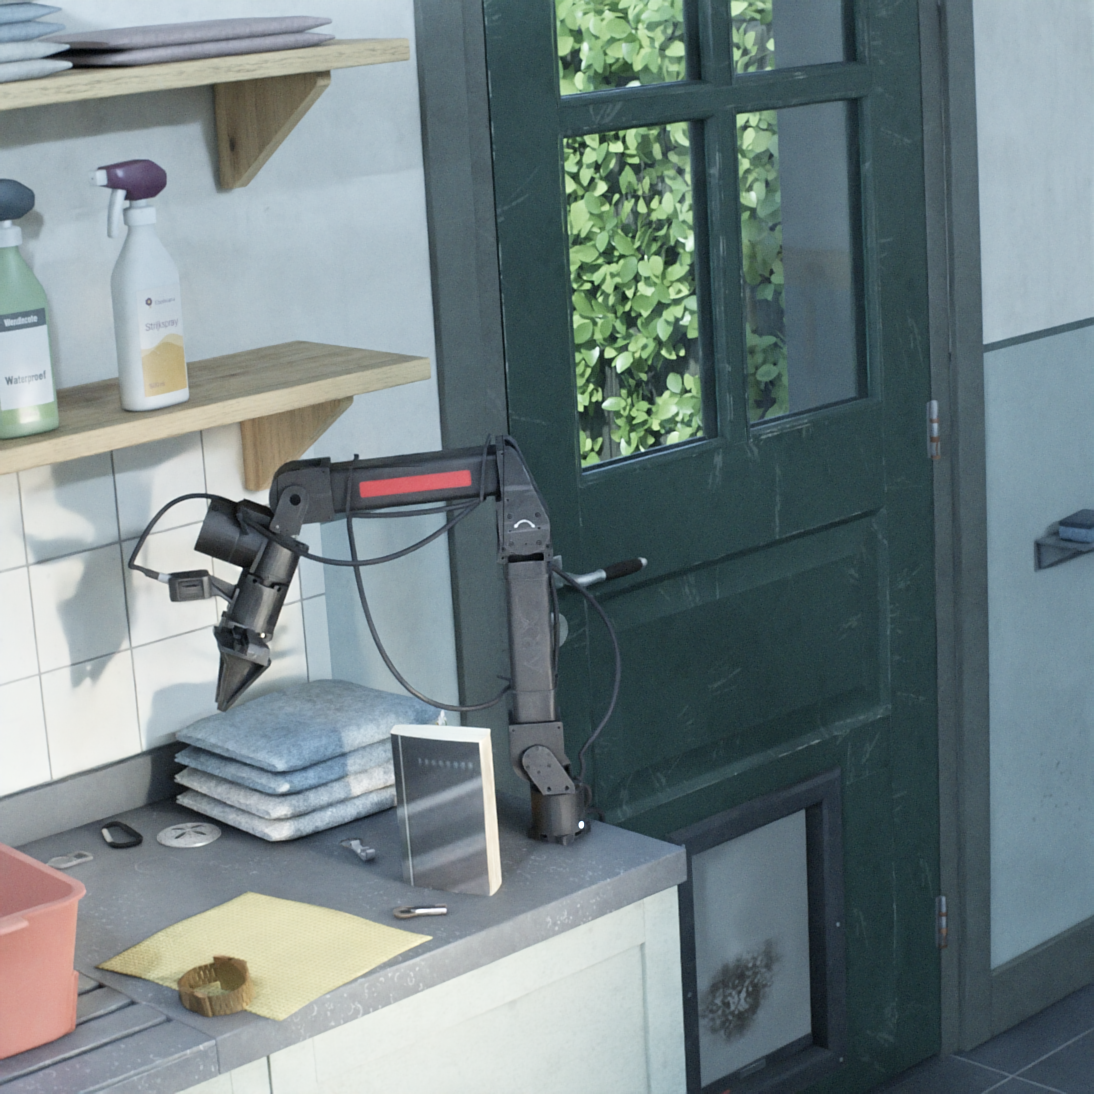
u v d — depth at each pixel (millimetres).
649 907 2856
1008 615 4305
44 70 2618
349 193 3214
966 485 4149
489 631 3460
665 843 2879
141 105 2980
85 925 2729
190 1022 2472
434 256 3310
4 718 2955
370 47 2876
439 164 3289
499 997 2712
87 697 3033
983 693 4258
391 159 3253
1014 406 4239
